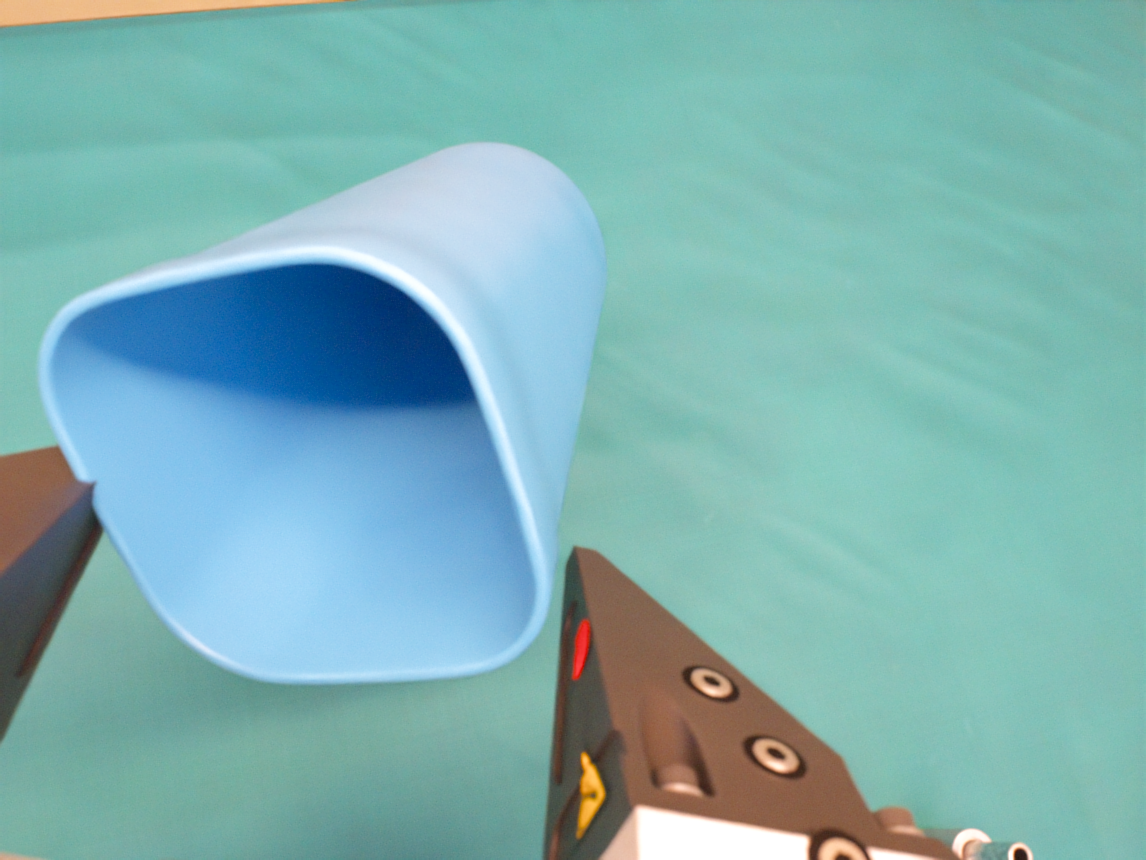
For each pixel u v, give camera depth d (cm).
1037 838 28.0
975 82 39.8
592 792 11.6
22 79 32.4
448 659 13.4
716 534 30.1
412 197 13.6
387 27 35.8
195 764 25.2
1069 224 37.6
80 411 12.9
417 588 15.1
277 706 26.1
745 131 36.6
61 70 32.7
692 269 33.8
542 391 13.3
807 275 34.5
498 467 17.5
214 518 15.2
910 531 31.2
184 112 32.9
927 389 33.5
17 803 24.1
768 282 34.1
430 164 16.8
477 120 34.8
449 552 15.7
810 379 32.8
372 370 19.6
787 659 28.9
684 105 36.6
